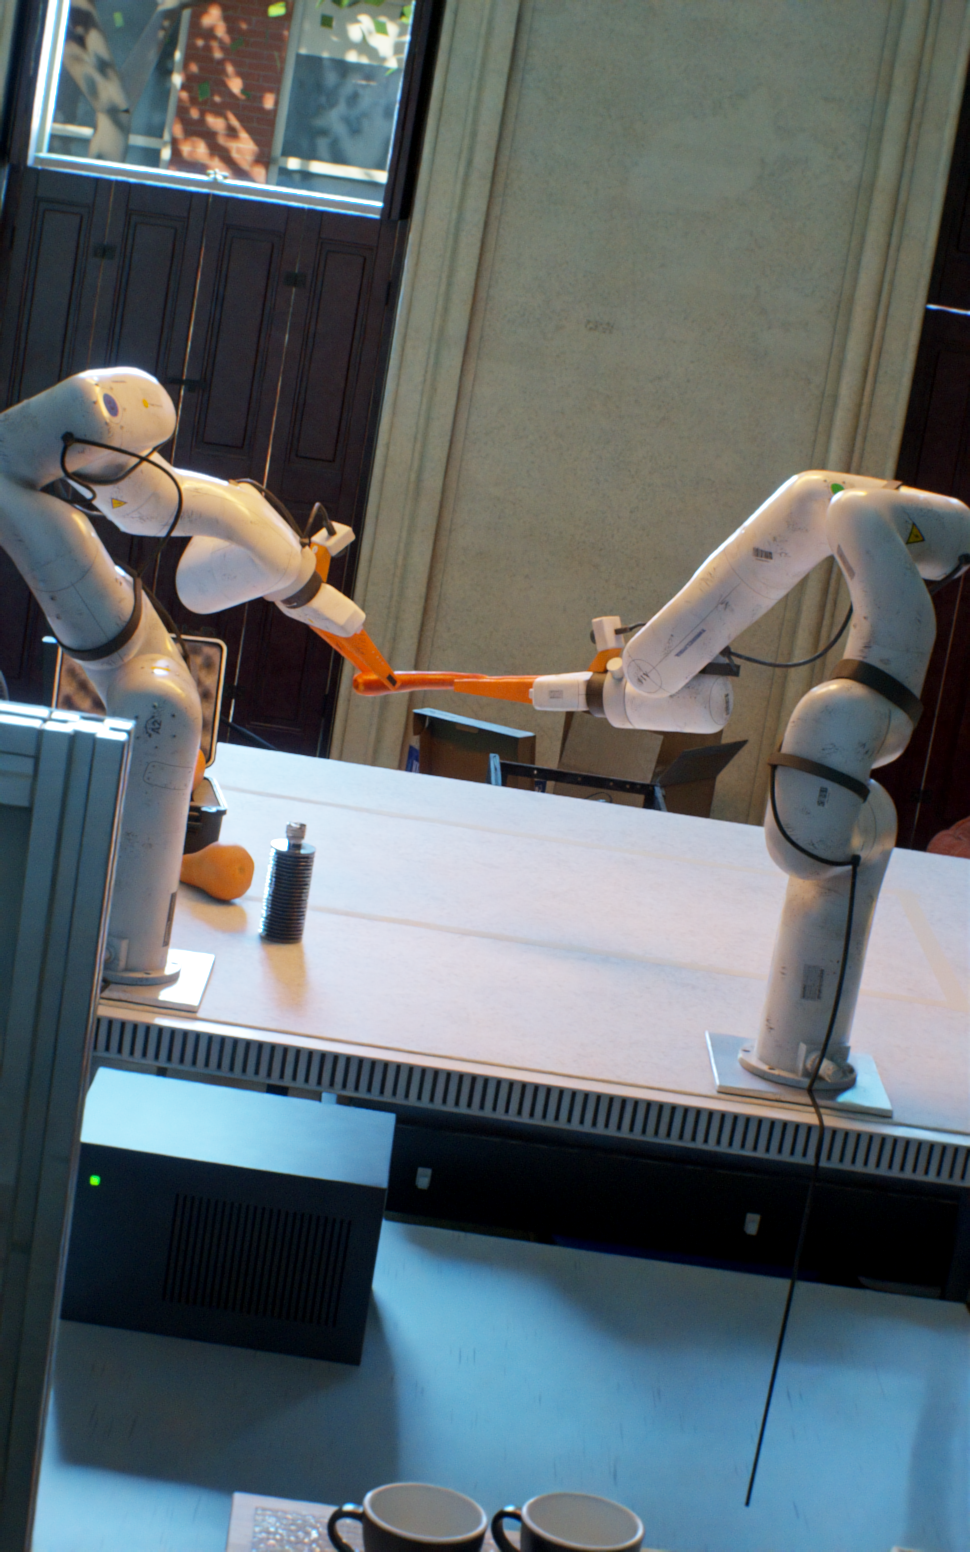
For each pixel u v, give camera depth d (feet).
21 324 19.271
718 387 18.803
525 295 18.649
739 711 19.267
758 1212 14.518
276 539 10.346
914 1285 14.912
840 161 18.504
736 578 10.175
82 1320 12.258
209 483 10.232
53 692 11.880
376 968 10.480
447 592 19.054
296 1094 17.883
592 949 11.185
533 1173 14.446
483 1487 11.360
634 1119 9.583
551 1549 6.936
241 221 19.151
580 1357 12.766
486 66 18.254
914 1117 9.761
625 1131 9.581
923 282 18.616
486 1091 9.562
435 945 10.895
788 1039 9.822
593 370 18.763
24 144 18.402
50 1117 4.602
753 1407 12.517
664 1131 9.581
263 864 11.639
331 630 10.925
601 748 17.499
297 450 19.497
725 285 18.662
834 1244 14.565
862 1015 10.878
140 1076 12.995
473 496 18.922
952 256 19.329
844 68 18.376
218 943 10.467
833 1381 12.926
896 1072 10.234
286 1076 9.542
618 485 18.927
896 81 18.295
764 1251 14.564
